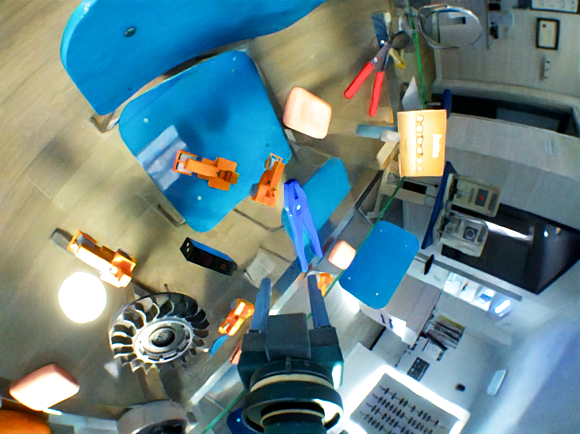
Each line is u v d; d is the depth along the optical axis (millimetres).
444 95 1768
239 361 145
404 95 582
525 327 3045
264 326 196
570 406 889
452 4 1619
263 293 247
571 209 1179
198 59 775
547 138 1366
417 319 1951
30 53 352
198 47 299
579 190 1038
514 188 1586
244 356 149
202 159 250
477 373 3871
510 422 1728
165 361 261
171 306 255
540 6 1082
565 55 1221
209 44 315
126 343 218
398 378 3263
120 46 147
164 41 203
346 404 3300
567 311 1718
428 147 603
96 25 99
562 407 992
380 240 1027
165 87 415
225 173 258
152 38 178
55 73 444
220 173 254
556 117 1606
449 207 2434
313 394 106
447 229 1689
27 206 496
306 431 92
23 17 279
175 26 189
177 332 277
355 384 3502
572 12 835
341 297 2553
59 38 403
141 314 238
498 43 1798
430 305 1978
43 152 500
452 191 1537
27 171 472
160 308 260
